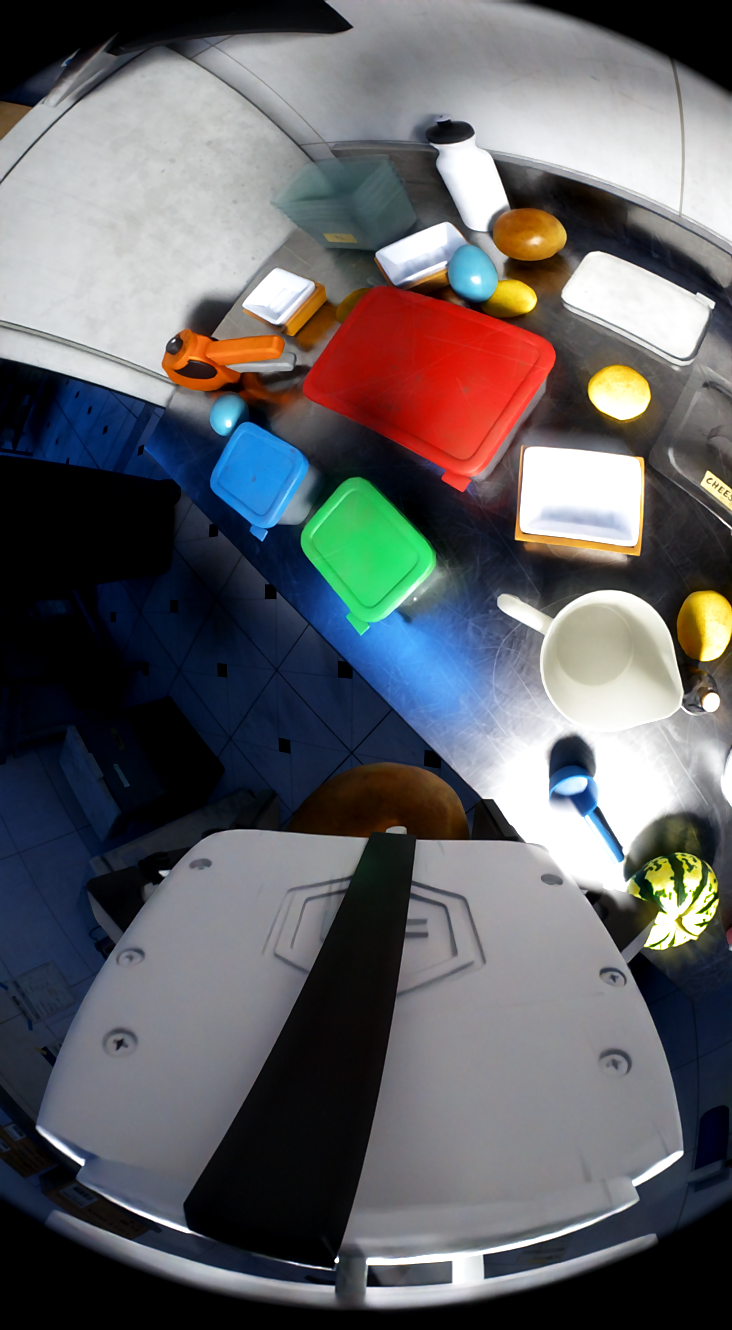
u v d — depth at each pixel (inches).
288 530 21.01
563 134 6.25
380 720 58.48
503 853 3.74
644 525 13.71
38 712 75.27
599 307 12.61
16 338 14.79
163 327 22.73
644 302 11.52
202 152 11.38
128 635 84.56
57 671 87.20
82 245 12.86
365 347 15.12
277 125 12.09
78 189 8.84
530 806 16.77
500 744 17.21
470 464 13.82
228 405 19.71
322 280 18.68
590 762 15.50
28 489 44.24
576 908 2.73
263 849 3.71
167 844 51.13
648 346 11.95
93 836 64.90
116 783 57.03
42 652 87.36
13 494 42.00
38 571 49.23
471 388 13.48
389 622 19.00
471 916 2.70
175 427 24.66
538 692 16.32
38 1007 32.14
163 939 2.20
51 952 41.73
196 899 2.76
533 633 16.22
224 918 2.55
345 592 16.51
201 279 21.29
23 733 68.77
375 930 2.30
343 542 16.45
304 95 8.09
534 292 13.93
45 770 67.18
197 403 23.58
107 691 75.96
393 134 11.23
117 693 89.17
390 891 2.87
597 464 12.94
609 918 3.42
